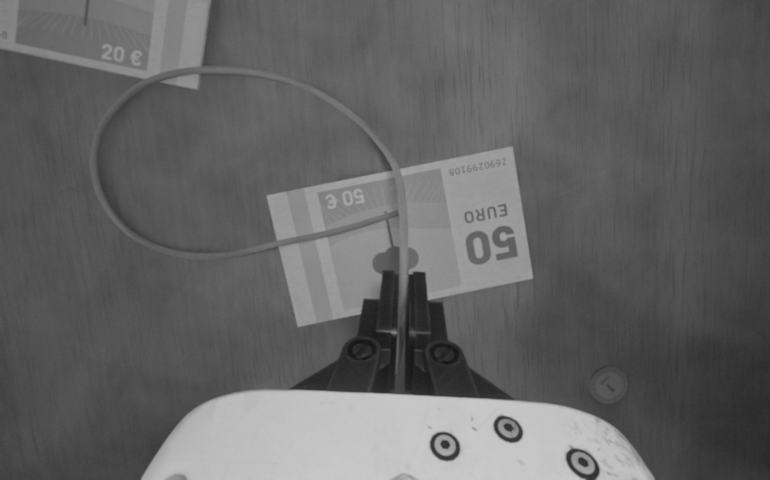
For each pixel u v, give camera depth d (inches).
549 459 2.81
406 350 5.40
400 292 5.95
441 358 4.54
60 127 7.87
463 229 8.37
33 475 8.71
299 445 2.83
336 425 2.99
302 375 8.71
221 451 2.79
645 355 9.01
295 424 2.99
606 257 8.69
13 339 8.34
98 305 8.33
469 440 2.91
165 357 8.53
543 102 8.23
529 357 8.89
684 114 8.39
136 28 7.62
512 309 8.74
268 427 2.97
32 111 7.81
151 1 7.57
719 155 8.53
